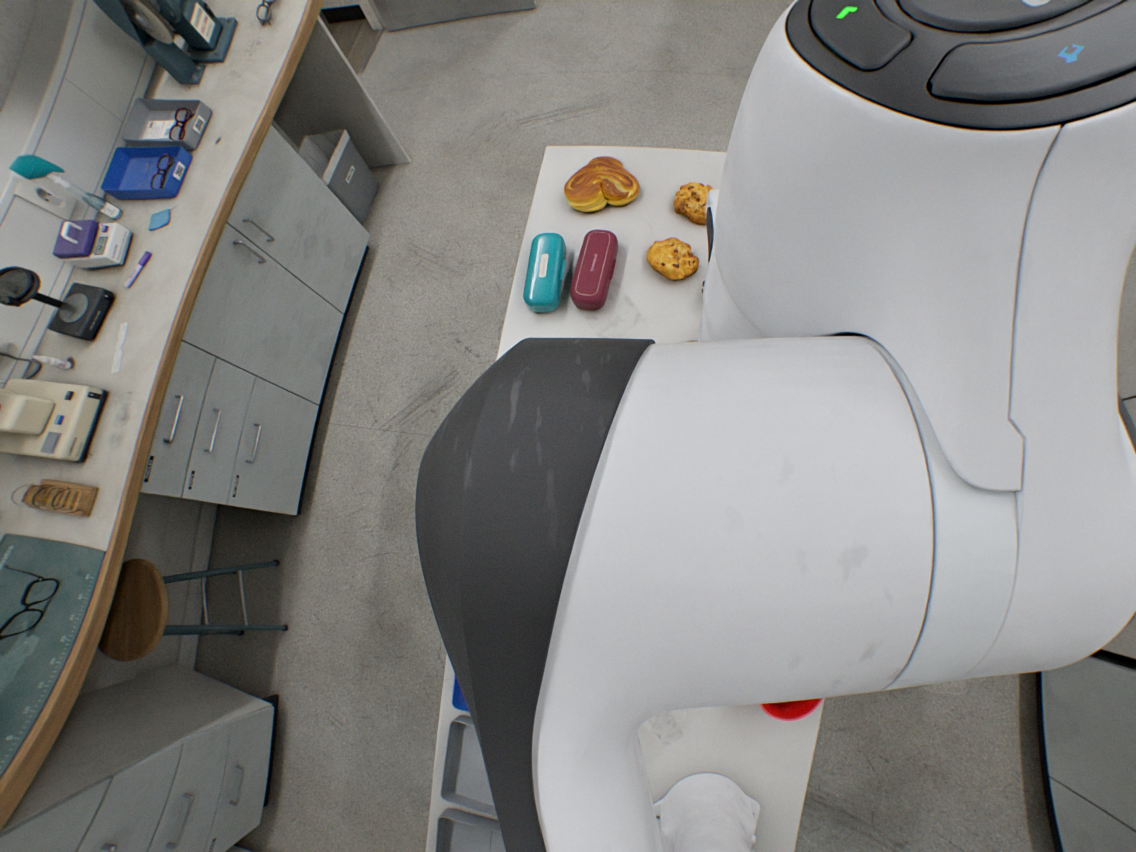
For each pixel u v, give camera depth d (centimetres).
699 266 93.9
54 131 122.3
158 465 116.7
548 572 9.1
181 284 116.9
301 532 192.9
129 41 135.5
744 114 10.4
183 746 128.1
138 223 126.3
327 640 182.2
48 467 111.5
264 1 136.1
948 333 8.0
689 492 9.1
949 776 140.7
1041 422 7.7
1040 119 6.2
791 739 74.9
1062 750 125.1
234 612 190.8
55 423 106.0
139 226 125.9
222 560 196.6
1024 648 8.8
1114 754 114.0
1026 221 6.8
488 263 204.4
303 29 135.0
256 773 157.5
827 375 9.9
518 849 9.7
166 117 134.0
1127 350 119.3
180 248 120.4
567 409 10.0
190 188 125.6
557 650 9.5
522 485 9.4
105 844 113.4
